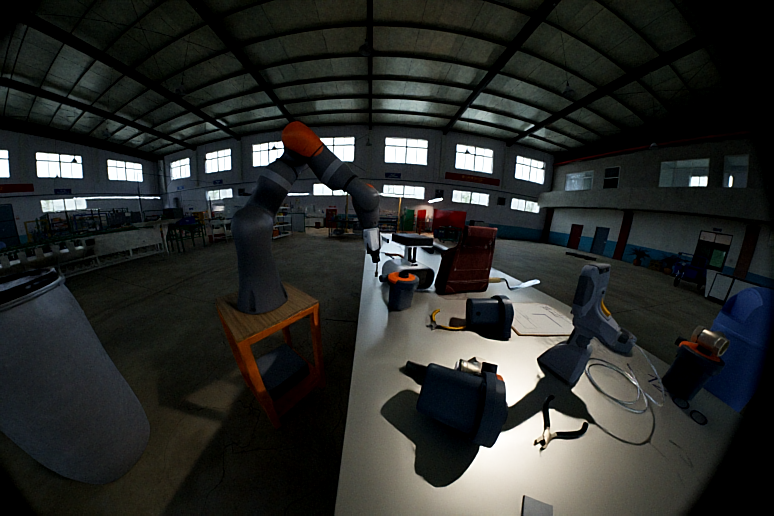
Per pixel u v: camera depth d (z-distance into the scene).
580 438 0.118
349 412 0.225
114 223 5.262
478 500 0.099
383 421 0.212
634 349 0.218
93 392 0.252
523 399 0.213
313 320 0.764
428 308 0.544
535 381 0.241
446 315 0.501
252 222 0.540
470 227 0.560
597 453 0.088
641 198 4.008
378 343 0.385
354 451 0.170
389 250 1.477
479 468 0.133
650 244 4.093
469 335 0.403
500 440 0.160
